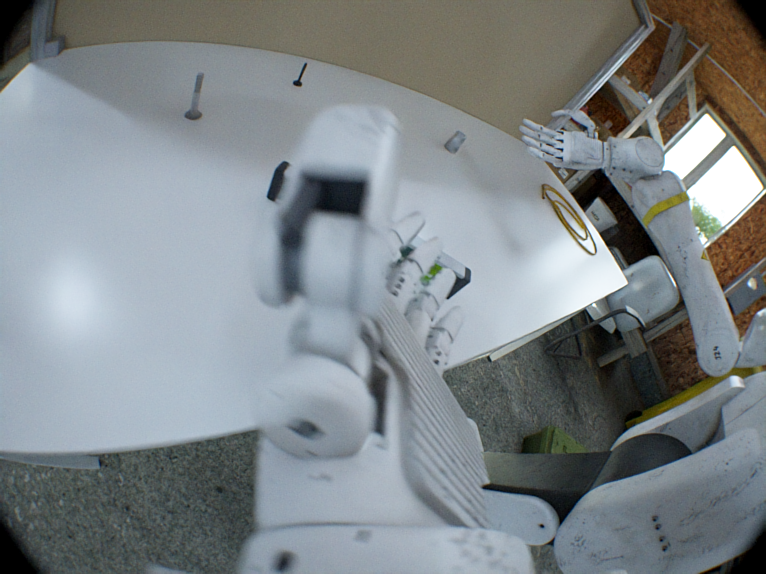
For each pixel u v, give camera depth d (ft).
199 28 1.308
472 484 0.209
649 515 0.463
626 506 0.536
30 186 0.487
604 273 2.553
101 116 0.761
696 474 0.390
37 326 0.399
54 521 0.928
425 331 0.488
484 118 3.154
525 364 5.233
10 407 0.263
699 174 5.939
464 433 0.281
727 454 0.335
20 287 0.392
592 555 0.576
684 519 0.361
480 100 2.880
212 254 0.778
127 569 1.152
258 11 1.399
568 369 5.915
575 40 2.246
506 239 1.683
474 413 4.095
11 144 0.444
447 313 0.589
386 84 2.272
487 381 4.548
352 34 1.839
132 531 1.447
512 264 1.561
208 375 0.617
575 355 6.375
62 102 0.658
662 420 0.832
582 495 0.785
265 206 0.961
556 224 2.405
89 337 0.486
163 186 0.792
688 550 0.300
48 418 0.332
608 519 0.572
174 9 1.080
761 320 0.681
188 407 0.554
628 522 0.513
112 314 0.547
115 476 1.663
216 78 1.237
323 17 1.629
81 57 0.812
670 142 6.507
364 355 0.172
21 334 0.358
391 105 2.005
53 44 0.612
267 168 1.060
